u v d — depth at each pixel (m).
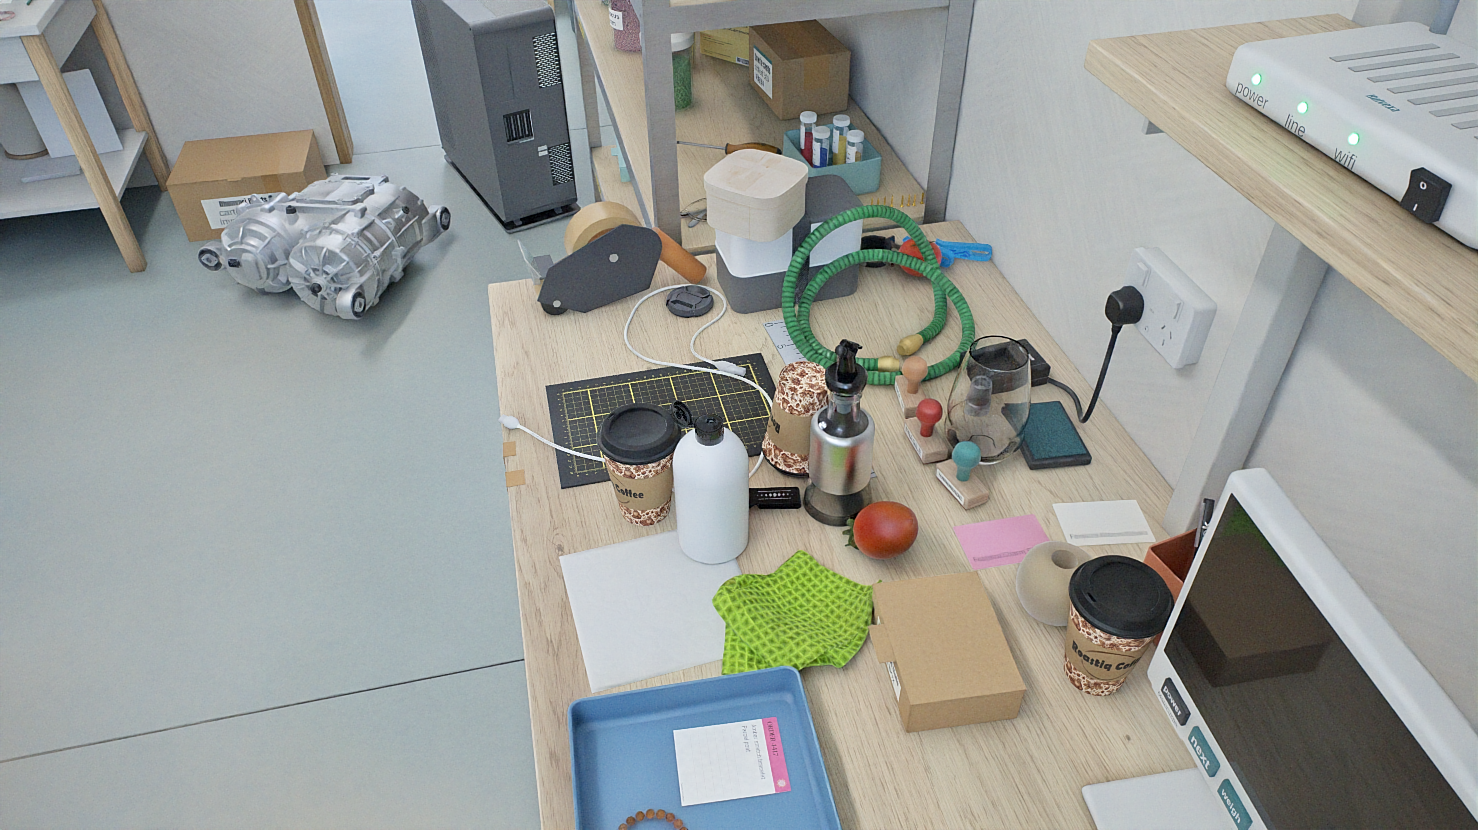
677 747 0.878
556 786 0.857
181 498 2.394
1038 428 1.164
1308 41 0.608
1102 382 1.131
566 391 1.242
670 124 1.394
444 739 1.908
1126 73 0.668
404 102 4.027
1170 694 0.807
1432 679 0.573
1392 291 0.488
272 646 2.073
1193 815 0.815
